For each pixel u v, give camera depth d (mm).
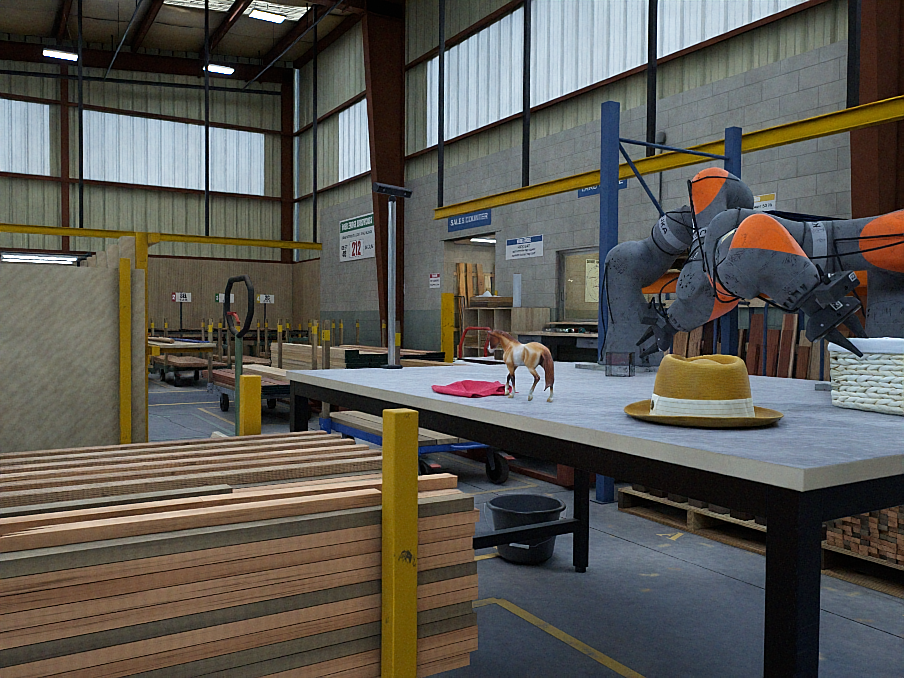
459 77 12750
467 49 12550
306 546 1066
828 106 6969
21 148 16396
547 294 10525
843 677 2250
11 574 881
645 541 3622
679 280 2236
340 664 1098
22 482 1200
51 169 16705
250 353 17811
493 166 11628
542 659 2354
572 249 10150
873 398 1481
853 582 3062
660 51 8933
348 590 1101
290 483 1297
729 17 8124
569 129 10092
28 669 893
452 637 1196
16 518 986
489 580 3063
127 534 972
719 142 6431
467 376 2346
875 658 2379
